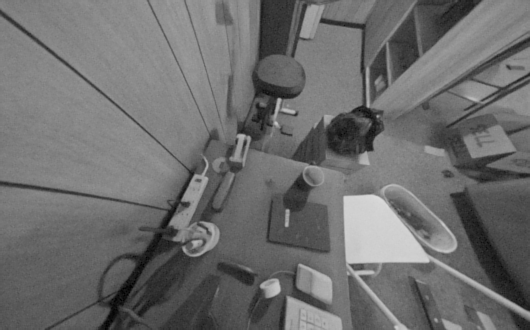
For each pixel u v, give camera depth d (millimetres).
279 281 484
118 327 435
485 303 1174
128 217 455
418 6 1616
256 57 1443
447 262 1244
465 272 1231
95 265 417
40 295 345
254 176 625
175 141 557
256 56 1434
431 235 1219
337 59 2279
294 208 569
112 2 317
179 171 632
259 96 1864
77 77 288
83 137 311
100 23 305
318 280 466
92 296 444
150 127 438
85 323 460
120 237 453
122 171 396
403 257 814
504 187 1214
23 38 244
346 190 1415
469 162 1518
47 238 317
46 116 269
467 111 1927
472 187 1342
